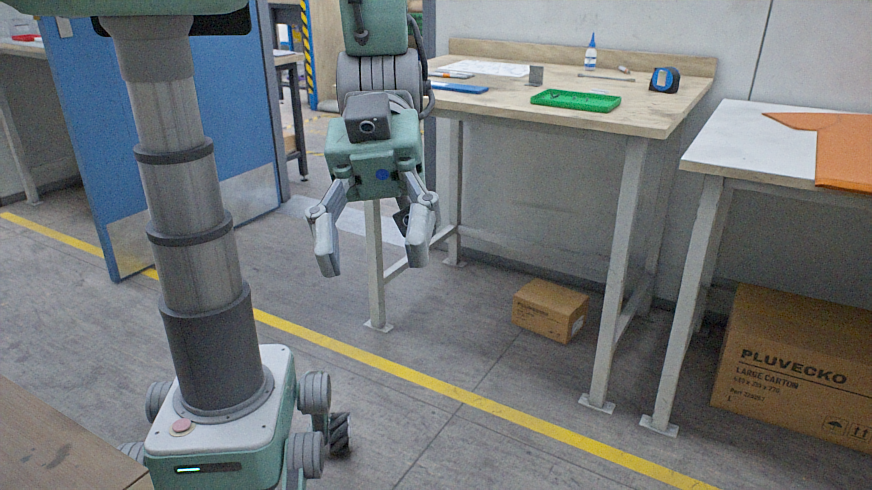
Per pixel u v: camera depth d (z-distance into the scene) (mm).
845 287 1849
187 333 1035
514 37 2090
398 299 2270
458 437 1621
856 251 1794
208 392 1094
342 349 1982
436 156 2462
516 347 1993
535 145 2210
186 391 1108
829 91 1673
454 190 2364
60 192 3296
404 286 2359
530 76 1709
